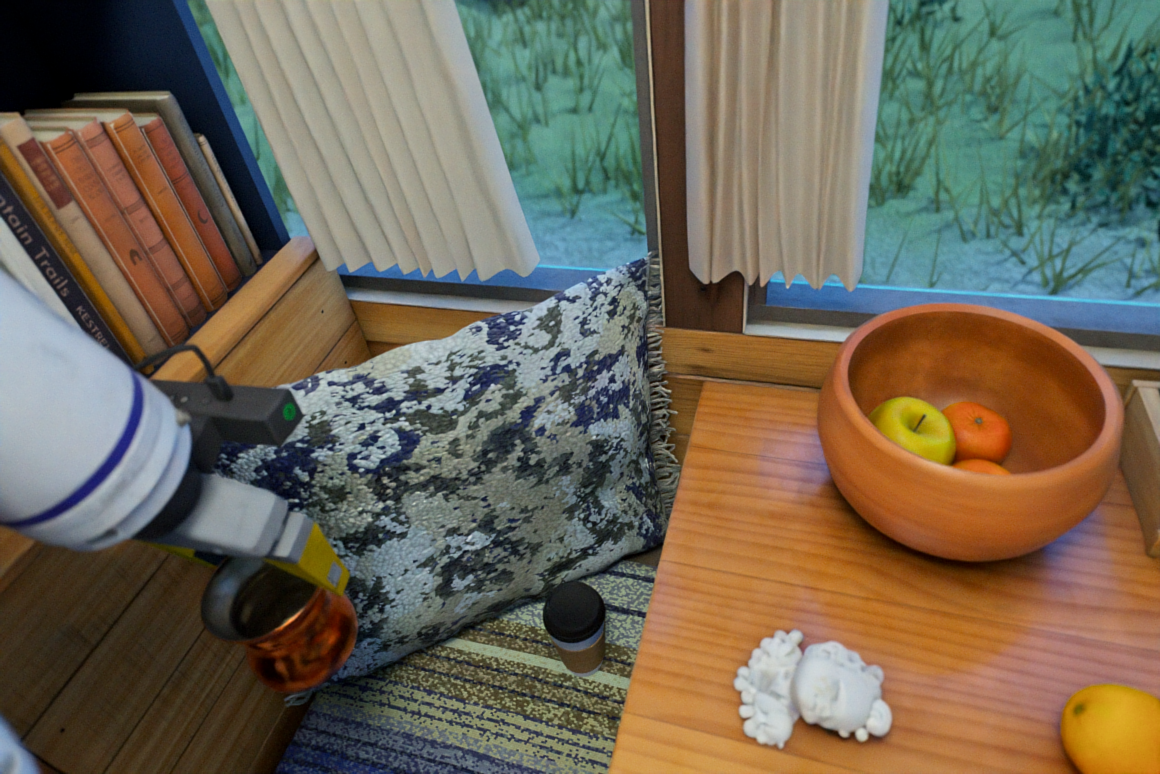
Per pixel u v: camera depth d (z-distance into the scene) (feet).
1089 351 2.099
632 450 2.558
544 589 2.729
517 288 2.623
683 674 1.774
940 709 1.638
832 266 2.073
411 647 2.628
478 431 2.195
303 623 1.791
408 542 2.322
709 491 2.170
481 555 2.465
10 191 1.784
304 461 2.090
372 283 2.829
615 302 2.285
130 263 2.104
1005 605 1.794
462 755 2.450
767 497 2.126
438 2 1.829
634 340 2.364
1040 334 1.885
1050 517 1.590
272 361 2.449
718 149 1.850
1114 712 1.392
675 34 1.814
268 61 2.079
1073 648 1.697
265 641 1.761
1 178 1.761
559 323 2.232
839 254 2.020
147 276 2.158
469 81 1.979
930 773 1.547
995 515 1.591
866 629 1.796
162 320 2.232
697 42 1.668
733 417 2.376
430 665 2.705
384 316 2.837
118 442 1.224
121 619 1.989
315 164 2.309
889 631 1.785
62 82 2.440
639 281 2.316
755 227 2.023
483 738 2.481
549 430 2.282
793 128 1.801
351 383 2.103
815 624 1.823
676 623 1.874
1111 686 1.448
